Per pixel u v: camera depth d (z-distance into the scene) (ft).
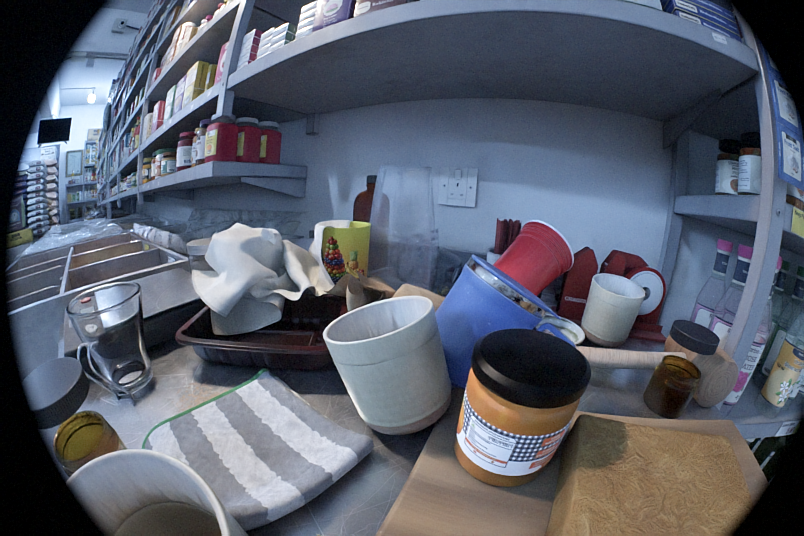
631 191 1.455
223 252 1.036
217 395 0.628
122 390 0.429
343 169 2.297
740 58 0.315
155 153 2.255
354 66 1.269
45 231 3.899
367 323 0.732
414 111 1.929
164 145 2.474
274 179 2.141
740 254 0.728
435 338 0.574
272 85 1.424
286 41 1.114
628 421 0.529
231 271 1.001
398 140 2.038
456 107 1.800
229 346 0.691
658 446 0.323
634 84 0.921
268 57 1.137
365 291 1.022
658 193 1.368
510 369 0.385
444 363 0.609
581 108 1.457
